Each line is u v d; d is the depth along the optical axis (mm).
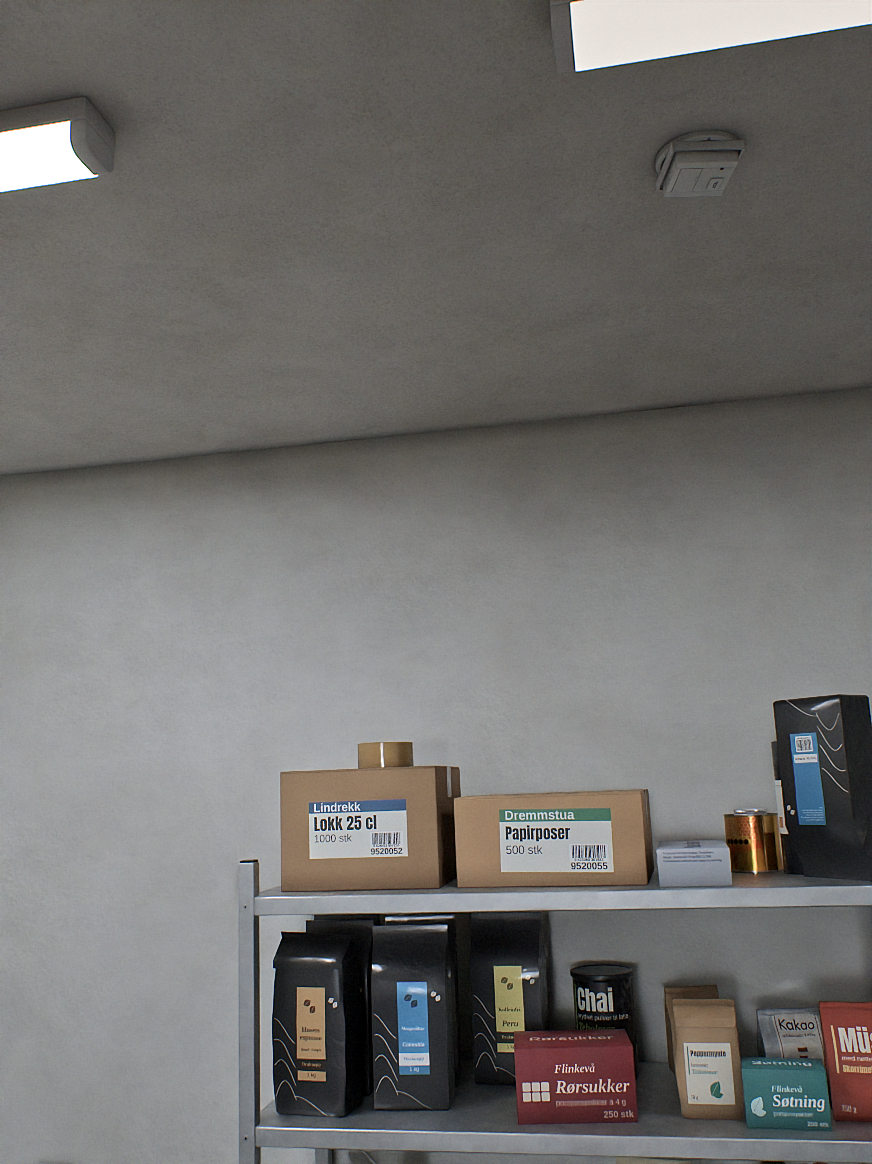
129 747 2425
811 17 1041
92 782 2426
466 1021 2167
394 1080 1827
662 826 2163
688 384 2189
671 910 2129
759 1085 1673
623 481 2315
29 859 2421
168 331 1841
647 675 2226
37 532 2577
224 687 2407
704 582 2239
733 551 2239
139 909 2348
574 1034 1827
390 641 2350
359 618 2374
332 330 1863
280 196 1435
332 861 1898
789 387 2229
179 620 2460
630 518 2296
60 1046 2324
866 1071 1677
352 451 2454
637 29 1050
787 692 2164
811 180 1447
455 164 1377
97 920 2362
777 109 1288
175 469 2536
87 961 2349
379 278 1678
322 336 1886
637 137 1334
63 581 2538
